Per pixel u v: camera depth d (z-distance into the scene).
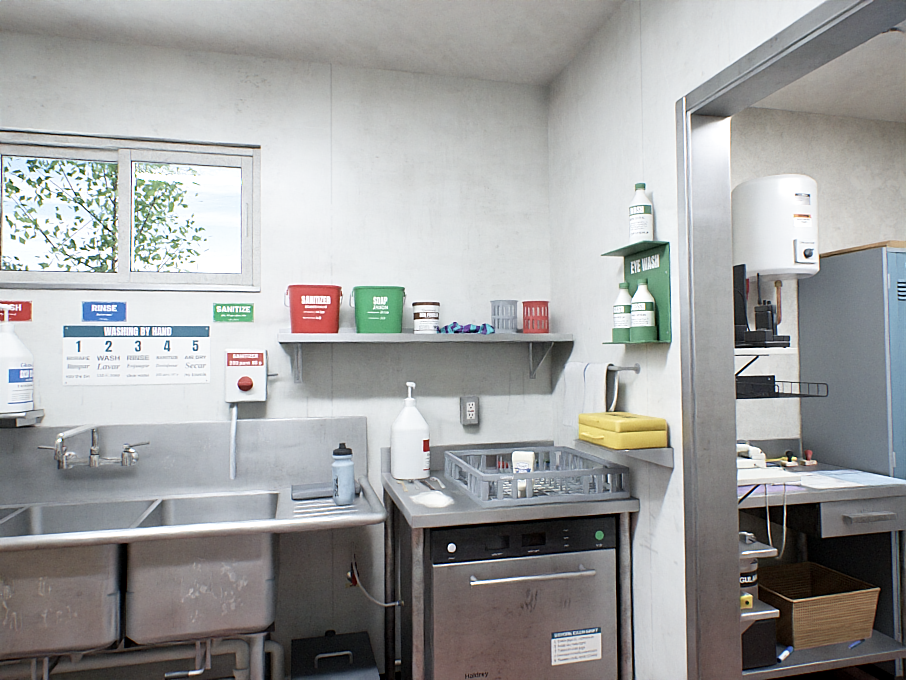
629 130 2.055
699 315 1.721
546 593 1.942
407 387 2.531
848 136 3.107
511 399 2.636
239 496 2.272
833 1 1.259
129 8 2.091
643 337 1.848
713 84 1.621
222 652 2.062
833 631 2.429
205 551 1.770
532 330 2.492
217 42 2.321
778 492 2.243
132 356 2.287
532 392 2.660
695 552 1.705
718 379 1.728
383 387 2.508
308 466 2.384
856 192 3.107
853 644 2.404
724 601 1.710
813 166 3.050
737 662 1.713
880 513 2.306
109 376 2.266
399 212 2.547
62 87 2.263
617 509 1.972
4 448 2.142
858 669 2.662
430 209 2.579
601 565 1.989
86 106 2.280
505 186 2.661
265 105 2.433
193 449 2.287
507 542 1.916
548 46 2.374
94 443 2.152
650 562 1.937
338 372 2.467
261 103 2.430
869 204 3.124
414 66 2.528
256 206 2.449
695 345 1.714
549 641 1.939
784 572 2.749
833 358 2.793
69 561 1.687
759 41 1.478
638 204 1.873
